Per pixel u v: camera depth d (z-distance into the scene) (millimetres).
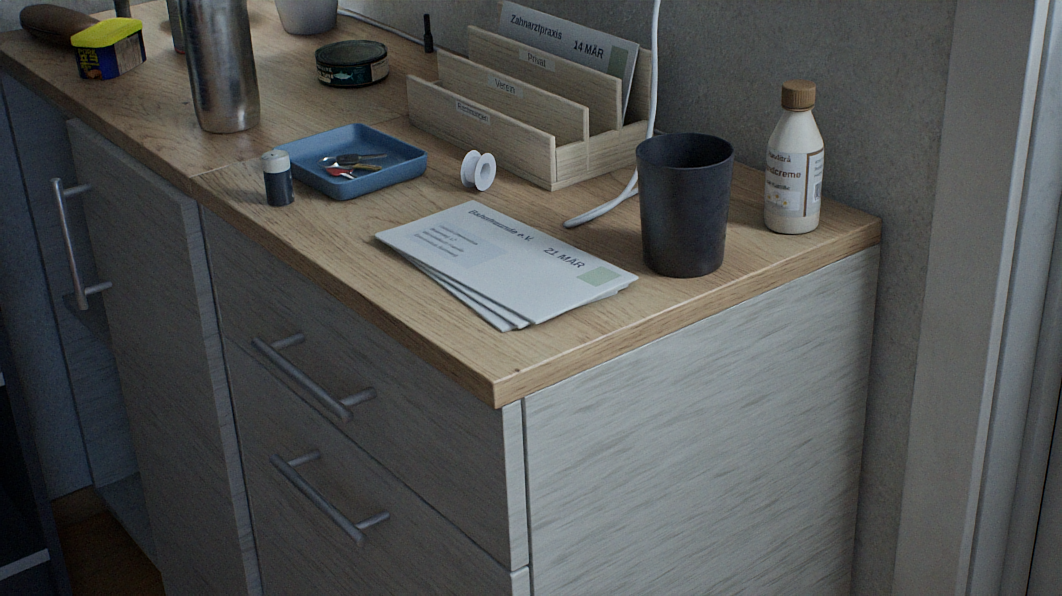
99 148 1521
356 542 1202
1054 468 1260
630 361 1069
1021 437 1237
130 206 1497
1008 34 1044
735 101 1334
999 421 1201
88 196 1614
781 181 1163
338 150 1396
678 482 1163
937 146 1153
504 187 1302
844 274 1202
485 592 1124
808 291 1179
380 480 1228
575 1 1488
